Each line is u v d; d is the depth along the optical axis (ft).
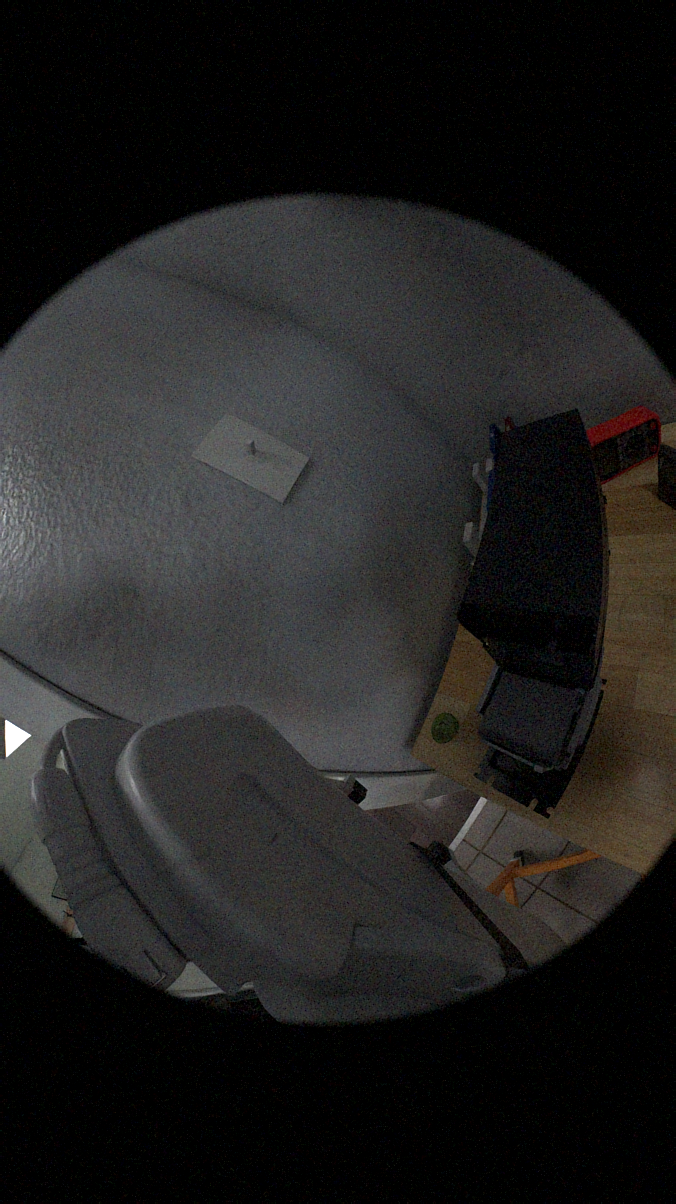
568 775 0.379
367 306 0.574
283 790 0.196
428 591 1.136
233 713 0.264
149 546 0.616
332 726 0.927
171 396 0.571
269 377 0.730
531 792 0.443
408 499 1.066
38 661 0.426
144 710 0.614
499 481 0.439
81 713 0.468
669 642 0.276
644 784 0.201
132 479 0.563
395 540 1.031
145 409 0.536
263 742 0.255
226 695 0.743
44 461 0.377
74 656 0.500
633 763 0.263
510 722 0.409
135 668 0.606
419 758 0.994
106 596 0.557
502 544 0.376
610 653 0.469
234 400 0.683
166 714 0.649
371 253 0.304
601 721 0.419
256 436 0.723
